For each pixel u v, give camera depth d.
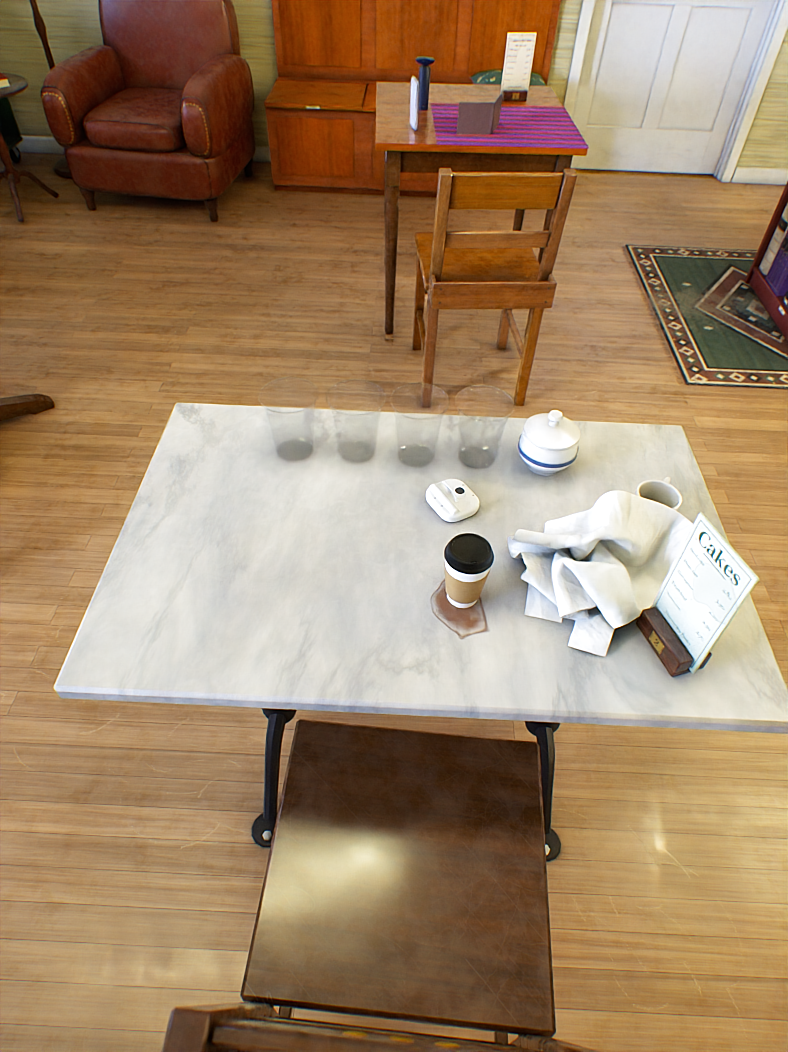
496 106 2.227
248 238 3.332
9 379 2.483
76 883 1.342
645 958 1.281
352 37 3.541
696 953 1.288
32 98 3.851
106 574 0.971
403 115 2.379
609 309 2.951
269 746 1.407
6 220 3.397
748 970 1.272
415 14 3.459
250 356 2.627
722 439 2.355
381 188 3.688
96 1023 1.190
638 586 0.978
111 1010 1.204
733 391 2.554
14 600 1.807
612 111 3.865
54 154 4.032
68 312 2.813
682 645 0.874
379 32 3.521
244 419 1.222
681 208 3.731
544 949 0.890
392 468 1.142
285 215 3.528
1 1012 1.197
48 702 1.607
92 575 1.871
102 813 1.436
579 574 0.909
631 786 1.506
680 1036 1.200
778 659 1.744
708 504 1.103
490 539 1.037
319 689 0.854
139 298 2.907
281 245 3.289
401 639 0.909
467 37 3.527
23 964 1.247
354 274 3.107
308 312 2.865
